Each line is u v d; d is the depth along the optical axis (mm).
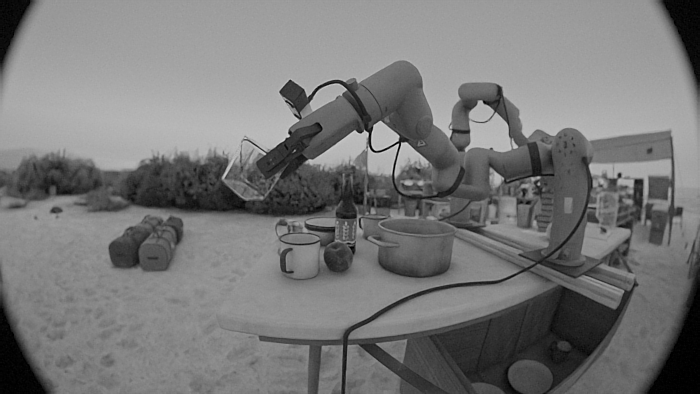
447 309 280
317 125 286
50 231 963
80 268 825
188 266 1684
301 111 317
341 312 285
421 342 438
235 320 243
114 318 617
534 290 295
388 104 311
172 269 1532
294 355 863
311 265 398
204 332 879
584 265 244
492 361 544
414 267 404
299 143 291
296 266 386
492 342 555
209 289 1374
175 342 709
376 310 291
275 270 421
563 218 302
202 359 671
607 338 183
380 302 315
